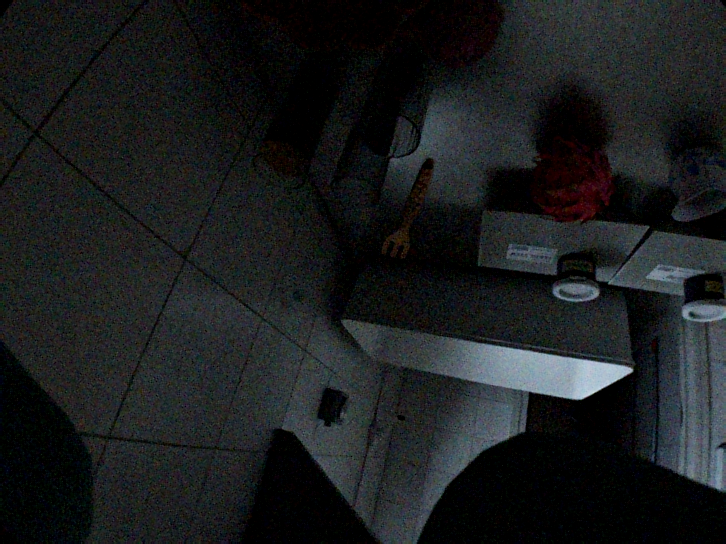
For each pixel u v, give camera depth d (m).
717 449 1.573
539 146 0.471
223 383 0.521
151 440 0.400
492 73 0.397
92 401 0.325
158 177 0.369
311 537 0.599
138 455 0.383
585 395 0.938
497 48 0.369
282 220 0.617
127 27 0.303
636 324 0.854
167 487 0.430
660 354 2.820
